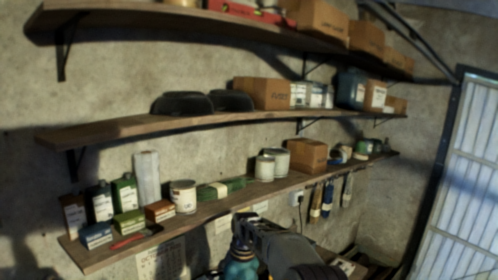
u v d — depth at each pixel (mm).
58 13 414
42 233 798
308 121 1593
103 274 1040
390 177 2558
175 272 1324
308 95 1285
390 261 2695
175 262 1299
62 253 879
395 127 2326
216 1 656
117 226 854
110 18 546
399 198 2582
